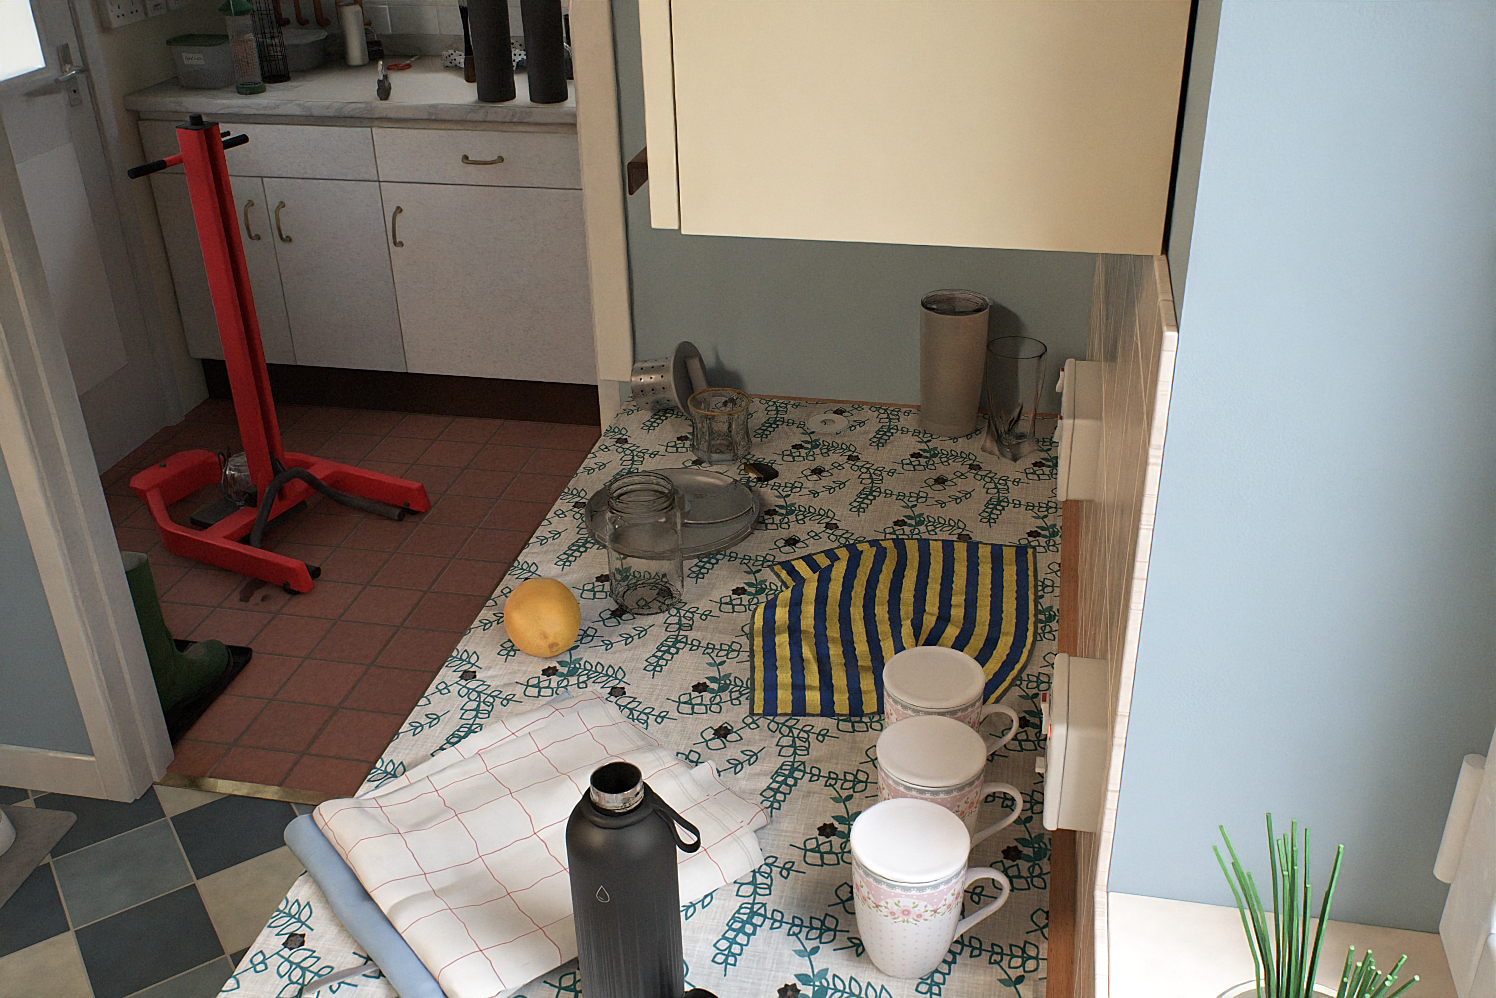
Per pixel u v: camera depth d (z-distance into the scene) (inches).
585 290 148.26
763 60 31.99
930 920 39.25
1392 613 30.00
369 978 41.46
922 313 70.11
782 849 45.89
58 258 140.37
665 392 73.83
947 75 31.32
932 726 44.24
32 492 91.17
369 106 142.59
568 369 153.08
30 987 88.05
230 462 137.16
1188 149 29.33
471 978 39.90
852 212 33.22
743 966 41.57
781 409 75.79
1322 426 28.41
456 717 52.47
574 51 70.42
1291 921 24.56
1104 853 34.57
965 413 71.70
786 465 69.98
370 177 147.27
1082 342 72.59
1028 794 48.00
